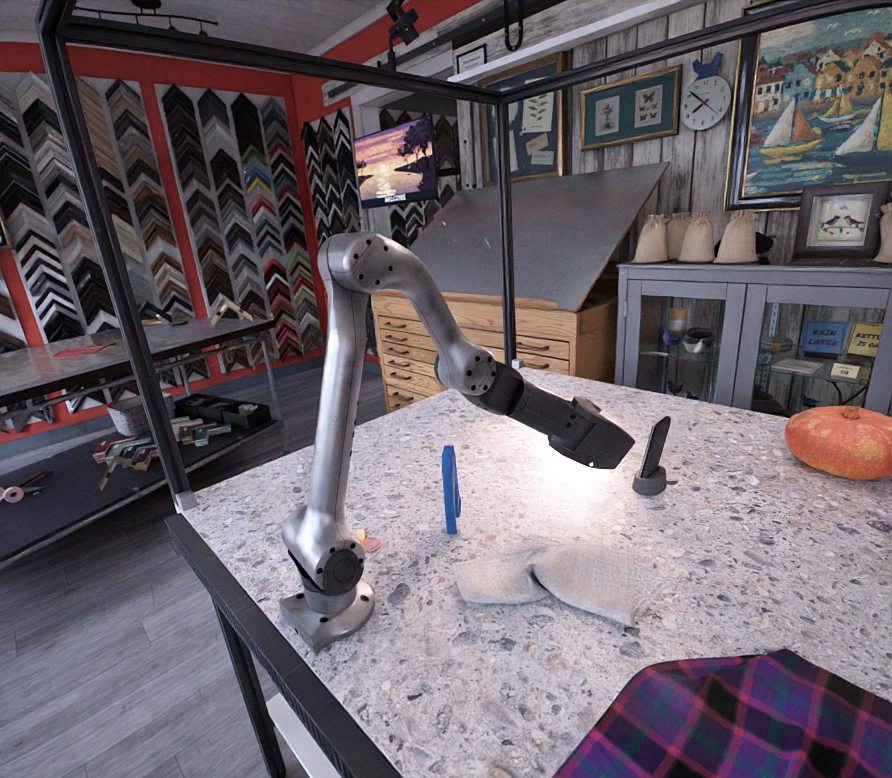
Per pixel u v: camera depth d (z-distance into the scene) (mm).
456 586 649
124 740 1308
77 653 1611
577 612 589
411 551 726
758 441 966
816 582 601
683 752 424
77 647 1636
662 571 643
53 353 2293
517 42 2426
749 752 419
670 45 993
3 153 2947
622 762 421
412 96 5026
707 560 656
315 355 4826
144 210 3552
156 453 2476
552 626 572
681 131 2031
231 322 2741
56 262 3240
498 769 425
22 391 1702
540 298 1731
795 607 567
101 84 3237
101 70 3229
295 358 4679
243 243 4093
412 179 3101
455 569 679
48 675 1530
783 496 781
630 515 768
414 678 519
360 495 891
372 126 3667
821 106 1668
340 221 4137
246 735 1303
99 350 2269
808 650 511
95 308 3447
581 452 741
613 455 751
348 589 551
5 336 3127
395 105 4905
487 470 944
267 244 4236
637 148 2186
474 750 442
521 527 762
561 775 415
